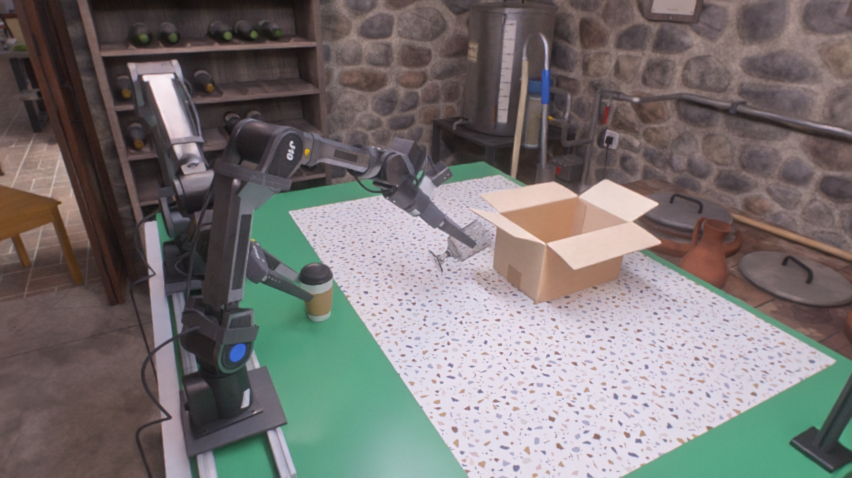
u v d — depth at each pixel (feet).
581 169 8.007
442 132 10.497
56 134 6.797
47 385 6.614
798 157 6.269
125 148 6.932
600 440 2.510
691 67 7.197
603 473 2.343
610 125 8.718
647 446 2.482
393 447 2.456
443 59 9.819
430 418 2.617
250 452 2.414
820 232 6.228
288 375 2.880
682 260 4.953
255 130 2.238
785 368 2.998
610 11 8.186
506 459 2.403
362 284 3.728
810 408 2.723
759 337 3.255
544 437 2.521
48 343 7.353
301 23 7.857
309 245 4.248
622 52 8.185
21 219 7.712
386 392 2.777
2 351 7.180
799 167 6.250
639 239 3.437
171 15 7.351
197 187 2.609
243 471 2.322
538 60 8.459
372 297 3.581
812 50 5.901
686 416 2.657
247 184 2.136
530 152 10.705
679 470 2.367
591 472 2.347
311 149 2.445
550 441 2.500
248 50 8.032
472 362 3.000
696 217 5.892
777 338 3.249
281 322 3.312
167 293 3.436
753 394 2.806
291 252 4.137
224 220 2.178
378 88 9.434
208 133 7.942
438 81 9.968
